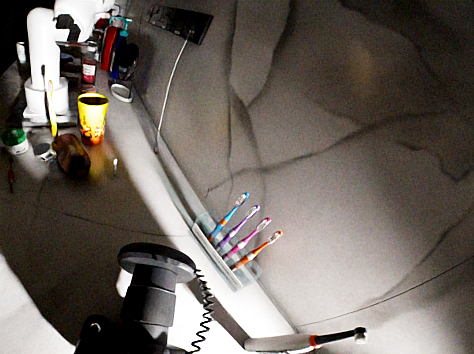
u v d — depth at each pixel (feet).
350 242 0.732
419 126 0.470
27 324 0.386
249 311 0.997
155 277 0.639
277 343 0.628
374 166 0.625
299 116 0.833
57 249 0.672
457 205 0.395
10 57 2.009
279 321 1.020
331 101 0.707
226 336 0.815
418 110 0.461
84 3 0.491
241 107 1.078
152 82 1.974
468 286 0.349
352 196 0.710
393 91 0.513
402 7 0.387
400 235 0.565
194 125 1.446
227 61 1.091
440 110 0.402
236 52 1.024
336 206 0.769
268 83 0.916
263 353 0.681
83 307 0.578
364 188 0.667
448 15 0.288
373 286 0.652
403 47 0.438
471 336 0.308
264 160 1.026
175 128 1.674
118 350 0.370
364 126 0.628
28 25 0.643
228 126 1.181
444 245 0.431
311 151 0.822
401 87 0.487
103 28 3.025
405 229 0.549
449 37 0.311
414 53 0.416
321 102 0.741
